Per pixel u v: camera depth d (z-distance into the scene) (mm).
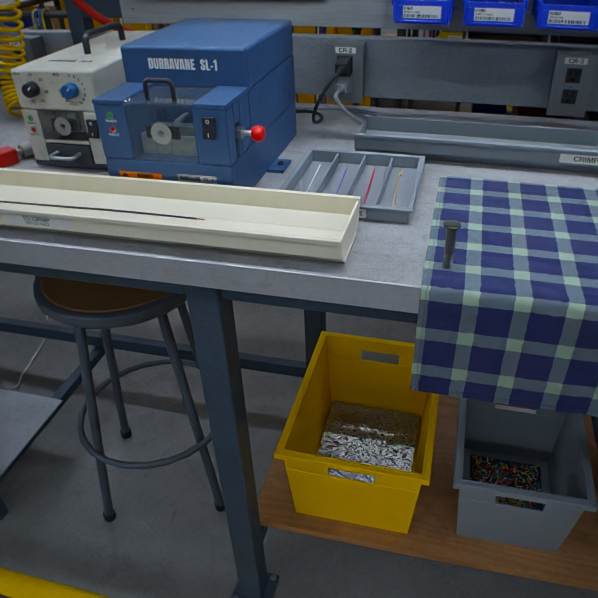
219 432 987
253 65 852
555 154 937
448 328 704
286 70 1009
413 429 1438
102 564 1384
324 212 807
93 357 1817
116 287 1173
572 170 961
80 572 1368
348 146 1072
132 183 855
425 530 1234
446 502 1291
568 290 671
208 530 1457
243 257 749
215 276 751
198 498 1536
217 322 844
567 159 936
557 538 1148
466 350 716
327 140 1100
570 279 692
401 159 967
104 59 957
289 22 995
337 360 1468
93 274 862
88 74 897
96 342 1851
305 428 1298
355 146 1011
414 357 742
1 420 1594
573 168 952
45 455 1663
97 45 1057
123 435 1702
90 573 1366
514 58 1114
